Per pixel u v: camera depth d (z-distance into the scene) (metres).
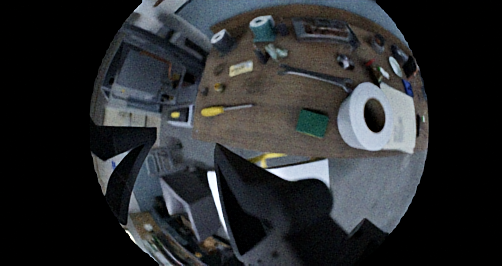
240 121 0.393
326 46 0.300
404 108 0.137
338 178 0.940
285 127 0.338
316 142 0.302
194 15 0.319
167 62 0.467
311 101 0.316
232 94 0.416
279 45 0.367
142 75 0.333
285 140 0.335
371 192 0.701
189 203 0.740
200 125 0.464
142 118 2.922
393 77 0.171
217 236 1.428
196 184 1.129
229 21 0.411
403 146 0.134
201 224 0.786
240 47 0.432
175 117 0.712
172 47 0.381
